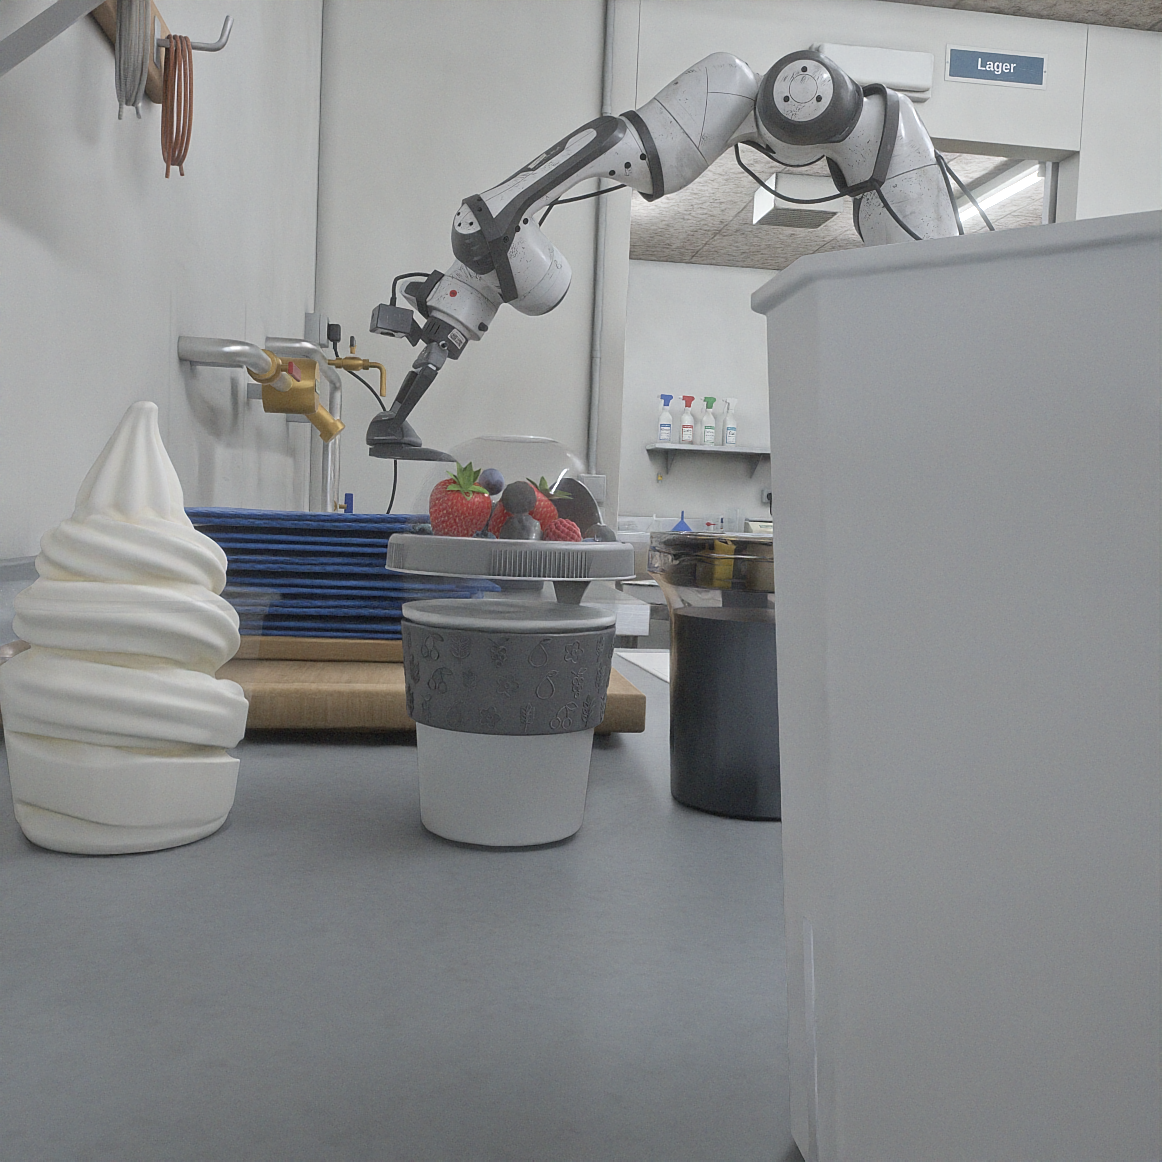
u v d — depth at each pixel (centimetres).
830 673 15.8
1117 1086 13.8
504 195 134.7
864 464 15.3
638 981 25.2
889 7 281.6
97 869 31.2
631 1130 19.1
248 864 32.2
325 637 56.2
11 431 77.5
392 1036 22.1
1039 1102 14.4
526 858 33.8
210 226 142.5
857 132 131.2
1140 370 13.0
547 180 133.4
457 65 267.8
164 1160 17.7
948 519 14.6
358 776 43.1
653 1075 21.0
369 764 45.2
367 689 48.2
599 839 36.1
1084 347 13.3
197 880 30.7
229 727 34.0
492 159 270.3
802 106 126.2
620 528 583.0
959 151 295.2
